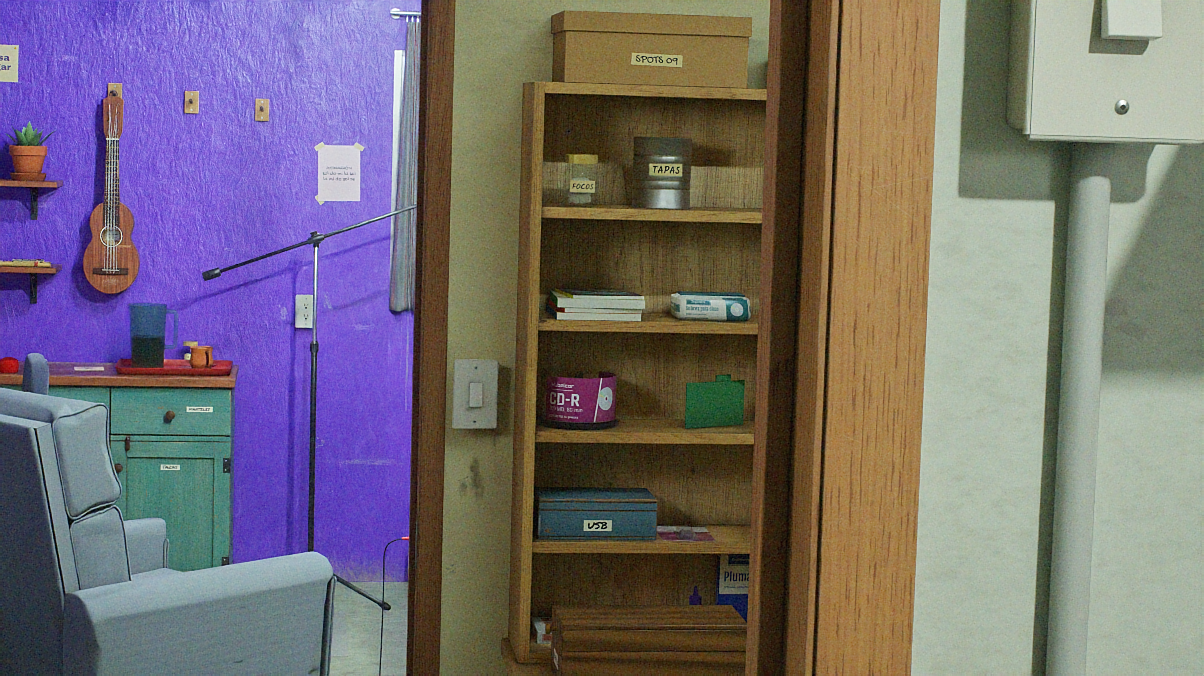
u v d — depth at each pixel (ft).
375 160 26.613
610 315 12.115
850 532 2.955
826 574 2.957
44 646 17.271
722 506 12.870
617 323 12.101
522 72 12.505
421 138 12.600
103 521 17.266
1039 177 2.953
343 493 26.946
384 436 26.945
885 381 2.942
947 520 2.982
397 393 26.916
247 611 17.966
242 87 26.325
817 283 2.942
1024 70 2.860
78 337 26.353
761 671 3.108
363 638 24.153
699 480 12.837
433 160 12.477
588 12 11.882
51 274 26.242
